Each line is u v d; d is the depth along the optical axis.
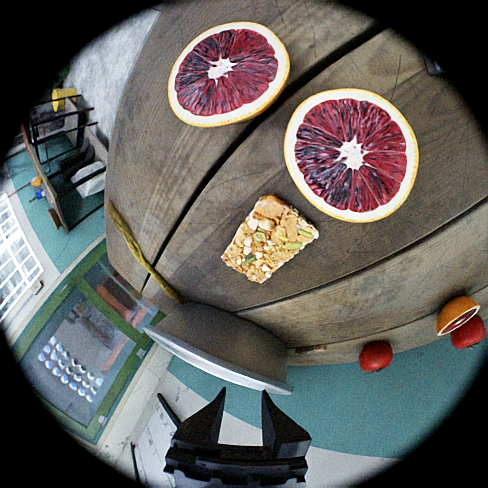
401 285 0.127
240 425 0.330
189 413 0.487
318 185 0.080
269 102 0.056
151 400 0.757
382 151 0.052
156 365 1.002
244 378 0.175
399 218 0.094
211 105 0.063
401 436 0.080
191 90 0.060
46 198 0.712
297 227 0.119
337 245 0.131
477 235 0.056
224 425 0.356
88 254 0.987
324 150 0.068
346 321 0.192
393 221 0.098
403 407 0.124
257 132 0.097
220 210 0.149
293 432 0.061
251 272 0.168
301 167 0.079
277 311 0.224
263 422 0.092
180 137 0.113
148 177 0.151
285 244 0.134
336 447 0.142
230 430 0.326
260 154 0.107
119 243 0.284
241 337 0.233
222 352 0.202
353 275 0.147
